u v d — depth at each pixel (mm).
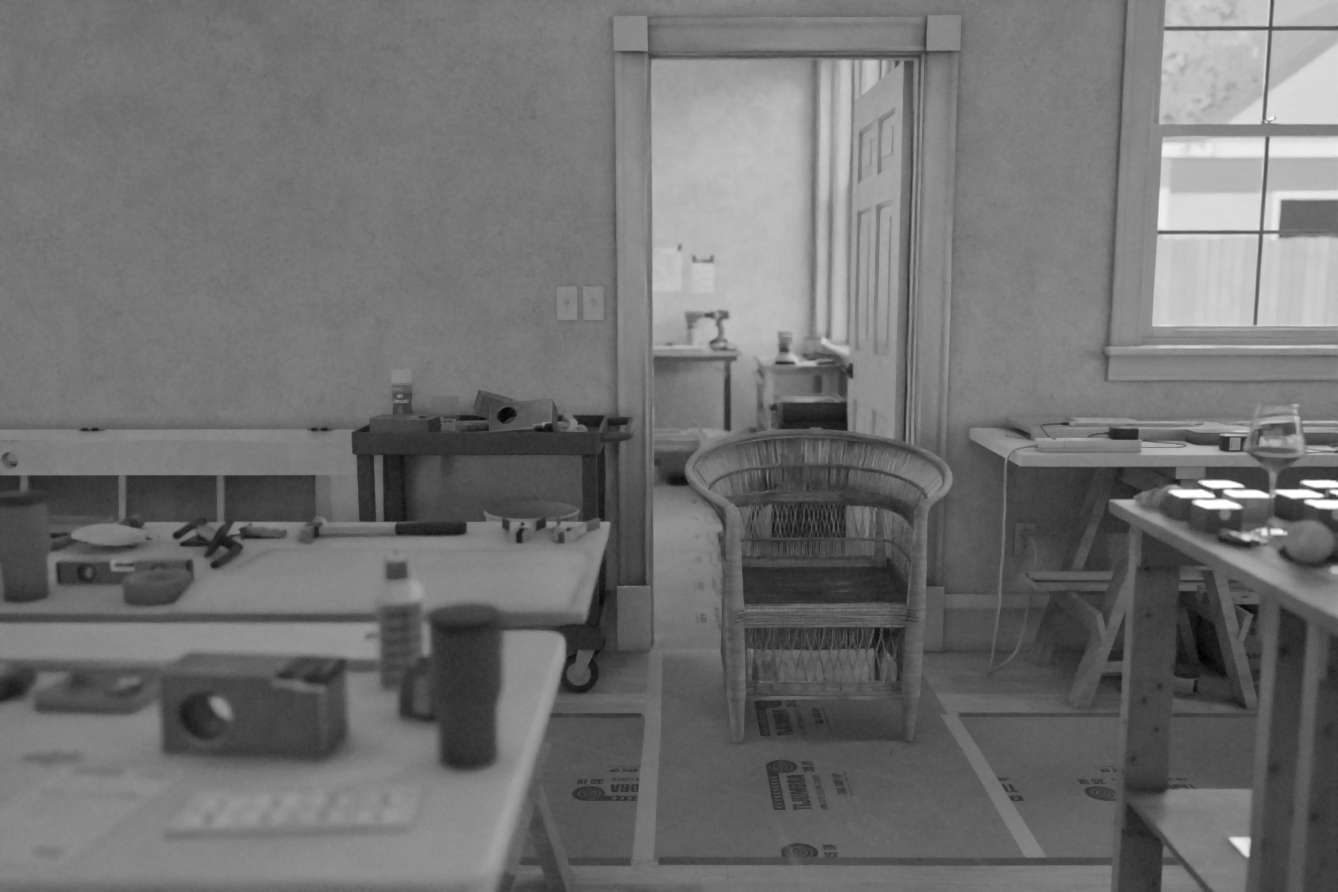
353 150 3854
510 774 1271
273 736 1310
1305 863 1654
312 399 3971
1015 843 2680
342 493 3953
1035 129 3838
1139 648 2283
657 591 4845
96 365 3956
